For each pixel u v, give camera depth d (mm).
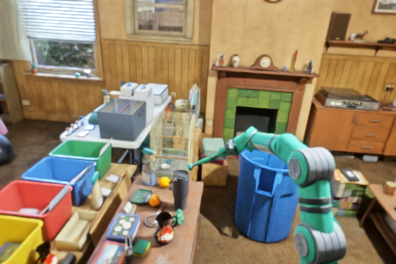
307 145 3873
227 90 3771
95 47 4062
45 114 4612
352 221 2752
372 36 3637
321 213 723
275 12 3332
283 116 3835
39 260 1424
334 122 3646
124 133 2435
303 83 3555
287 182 2132
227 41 3525
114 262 1201
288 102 3749
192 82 4135
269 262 2254
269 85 3656
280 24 3379
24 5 4039
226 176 3136
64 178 2160
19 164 3398
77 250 1581
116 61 4132
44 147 3819
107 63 4157
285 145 842
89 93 4385
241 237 2487
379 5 3480
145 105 2672
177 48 3953
